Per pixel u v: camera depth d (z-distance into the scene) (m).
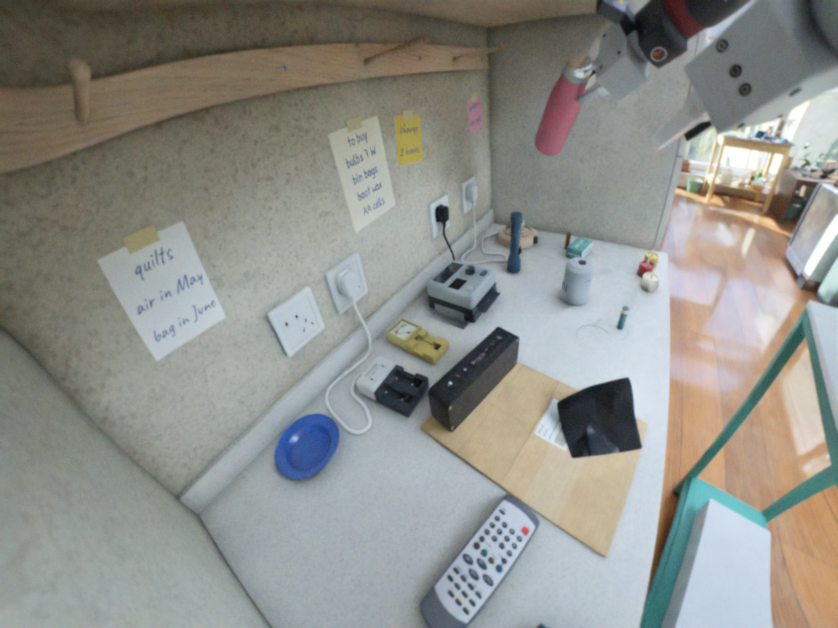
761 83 0.153
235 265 0.387
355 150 0.505
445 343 0.592
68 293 0.238
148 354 0.318
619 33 0.420
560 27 0.656
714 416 1.228
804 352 1.360
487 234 1.006
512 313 0.671
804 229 1.840
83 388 0.263
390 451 0.455
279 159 0.400
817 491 0.625
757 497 0.921
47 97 0.181
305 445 0.474
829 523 0.804
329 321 0.555
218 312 0.381
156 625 0.139
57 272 0.226
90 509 0.165
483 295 0.667
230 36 0.299
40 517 0.121
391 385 0.529
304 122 0.414
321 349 0.555
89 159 0.227
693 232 2.600
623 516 0.335
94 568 0.130
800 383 1.227
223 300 0.384
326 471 0.441
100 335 0.271
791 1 0.139
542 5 0.530
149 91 0.243
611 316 0.618
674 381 1.422
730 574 0.622
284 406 0.498
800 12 0.140
